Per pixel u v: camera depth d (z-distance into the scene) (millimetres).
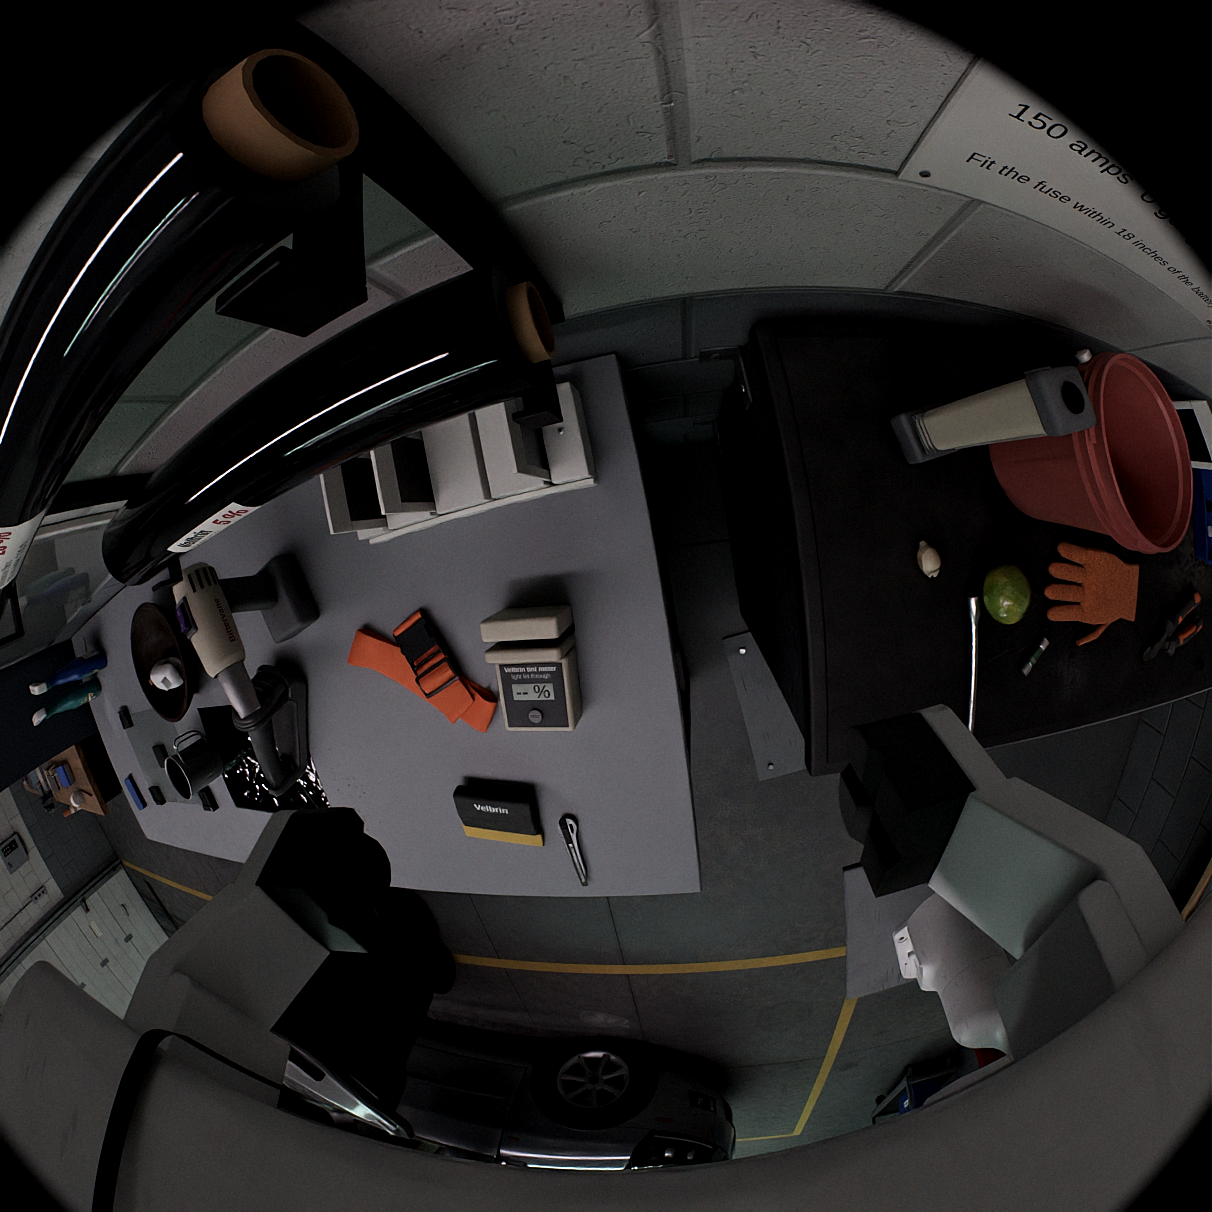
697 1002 2091
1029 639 400
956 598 410
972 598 392
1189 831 712
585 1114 1835
